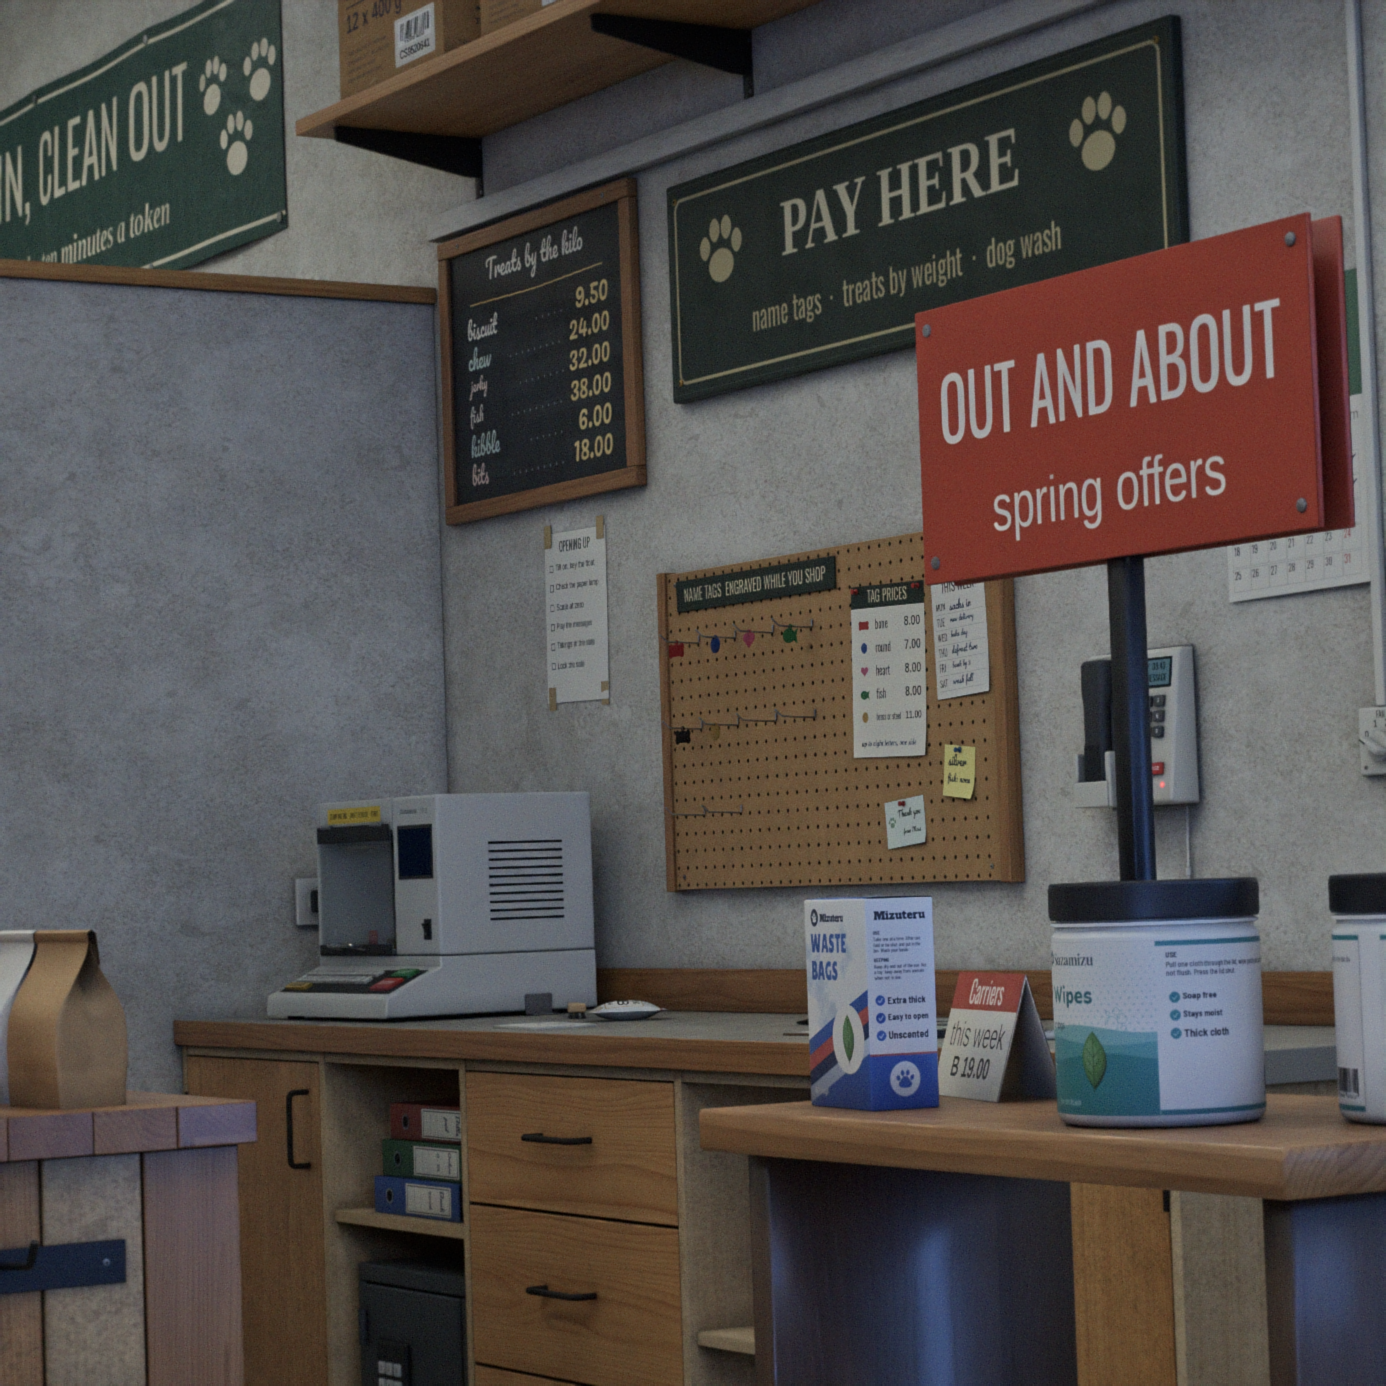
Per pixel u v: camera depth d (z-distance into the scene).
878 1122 1.935
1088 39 5.029
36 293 6.264
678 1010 5.923
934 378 2.089
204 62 7.511
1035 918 5.134
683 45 5.702
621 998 6.077
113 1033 3.395
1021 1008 2.082
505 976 5.938
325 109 6.345
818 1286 2.075
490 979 5.923
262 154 7.291
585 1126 5.124
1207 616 4.814
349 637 6.545
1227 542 1.901
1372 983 1.777
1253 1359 4.054
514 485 6.394
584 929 6.023
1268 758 4.710
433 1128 5.659
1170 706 4.811
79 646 6.265
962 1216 2.133
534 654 6.361
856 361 5.513
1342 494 1.826
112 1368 3.315
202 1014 6.344
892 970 2.024
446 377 6.592
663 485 5.992
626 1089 5.028
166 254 7.698
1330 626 4.609
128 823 6.293
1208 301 1.882
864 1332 2.090
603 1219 5.105
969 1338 2.130
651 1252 4.971
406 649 6.605
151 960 6.300
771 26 5.713
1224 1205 4.046
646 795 6.039
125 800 6.292
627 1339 5.026
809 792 5.583
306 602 6.503
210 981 6.357
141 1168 3.348
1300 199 4.657
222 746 6.397
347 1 6.311
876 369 5.468
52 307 6.278
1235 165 4.765
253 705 6.434
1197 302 1.890
